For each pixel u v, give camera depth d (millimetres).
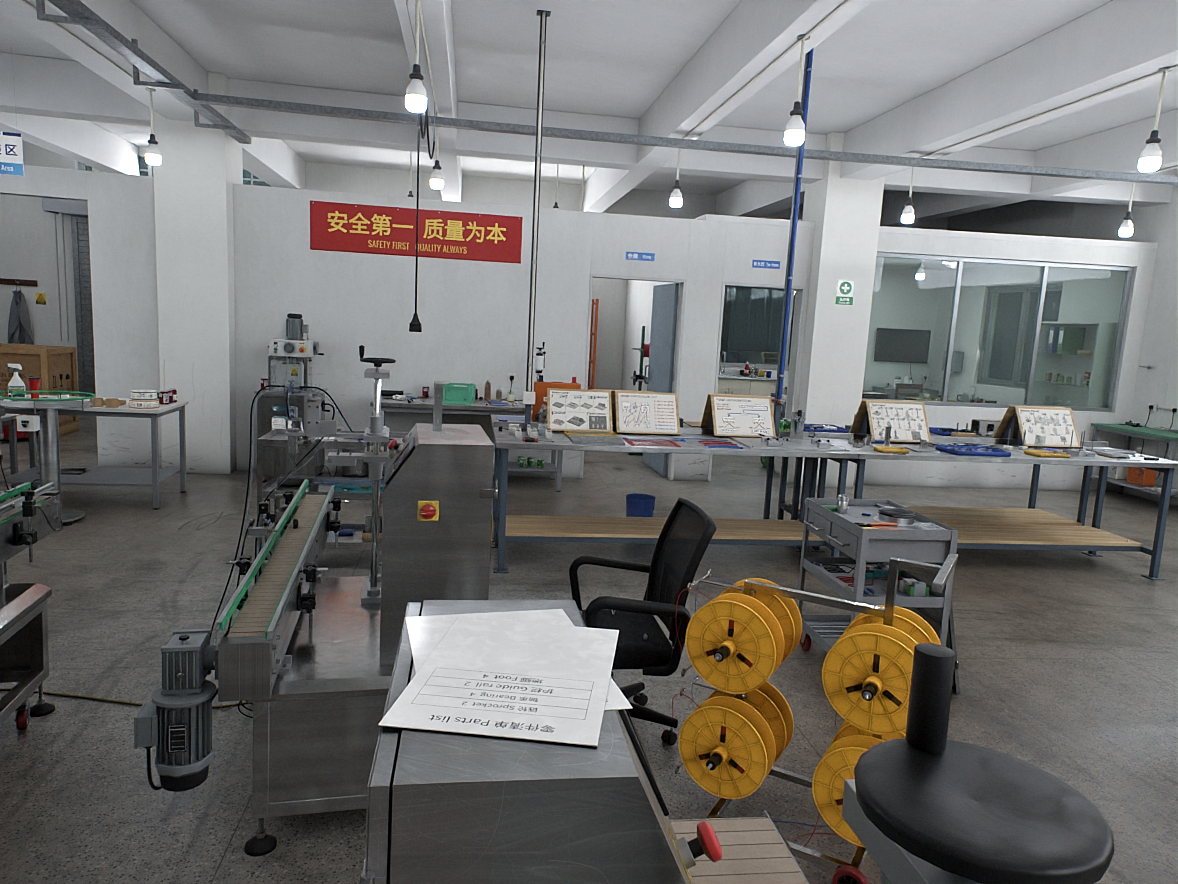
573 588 3542
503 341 8405
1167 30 4574
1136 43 4775
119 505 6621
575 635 1051
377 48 6495
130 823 2667
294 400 7632
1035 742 3513
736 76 5230
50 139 9125
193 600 4622
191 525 6140
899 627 2610
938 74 6432
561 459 7935
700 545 3088
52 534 5752
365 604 3193
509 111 8013
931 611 4066
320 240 8009
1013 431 6573
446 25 4704
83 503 6630
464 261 8234
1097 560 6535
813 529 4159
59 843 2563
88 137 9993
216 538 5837
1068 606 5349
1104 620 5121
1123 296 9395
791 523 6216
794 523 6221
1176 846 2860
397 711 830
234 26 6211
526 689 892
